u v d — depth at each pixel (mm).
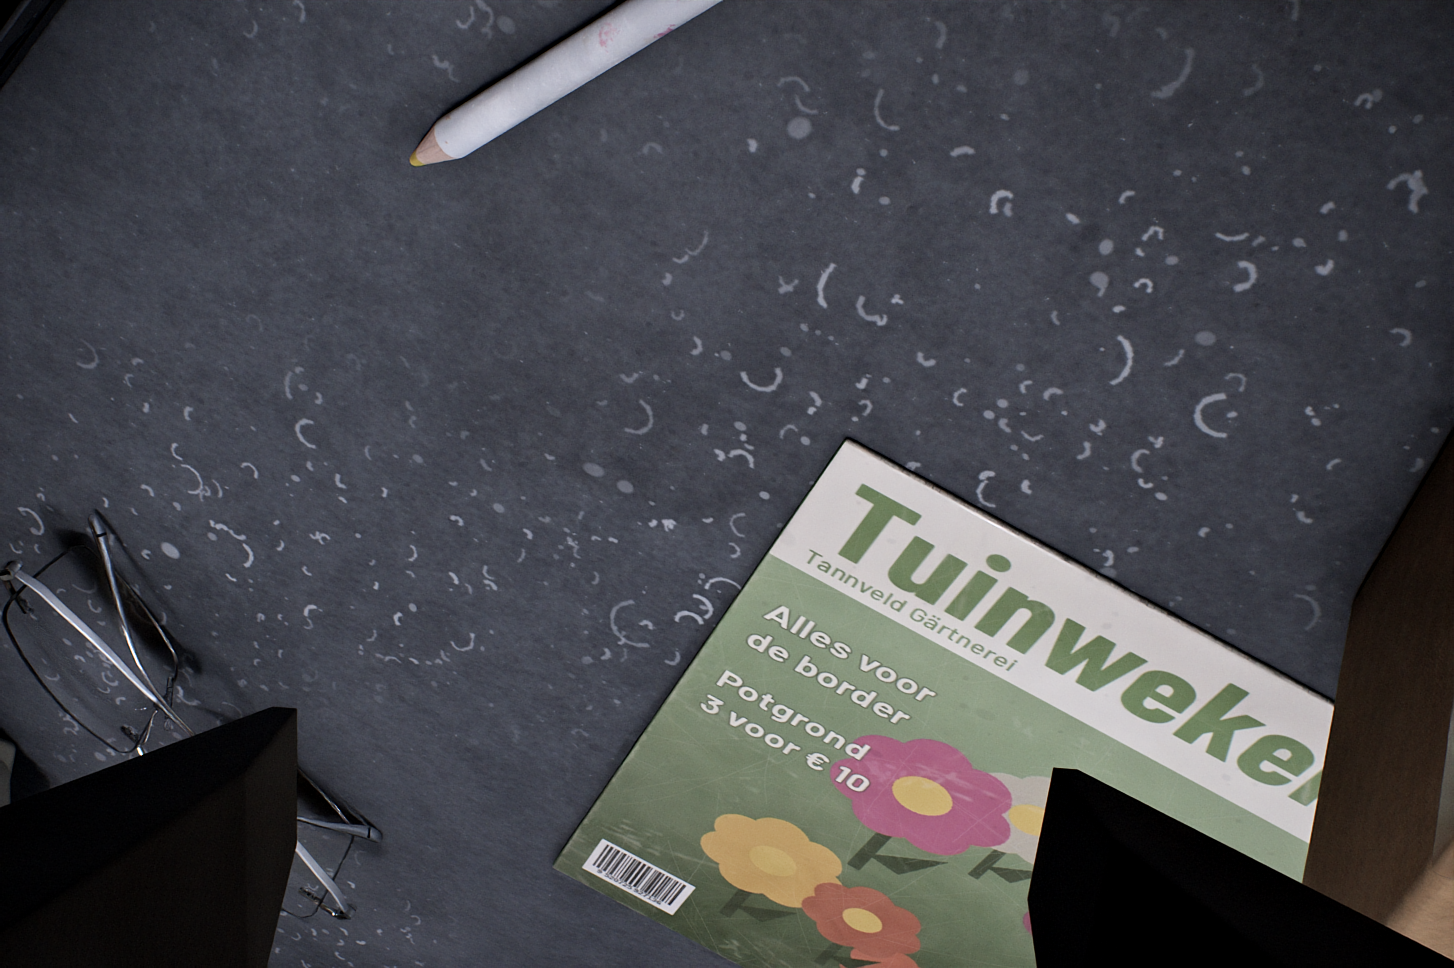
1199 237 347
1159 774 450
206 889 104
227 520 506
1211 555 400
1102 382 378
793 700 476
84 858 90
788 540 436
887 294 380
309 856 570
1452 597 313
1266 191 336
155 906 97
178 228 434
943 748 470
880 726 472
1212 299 356
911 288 377
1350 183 330
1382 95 317
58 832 93
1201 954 98
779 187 370
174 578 533
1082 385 380
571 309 411
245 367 460
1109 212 350
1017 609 427
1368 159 325
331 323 439
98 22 399
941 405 396
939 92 344
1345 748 353
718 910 556
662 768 515
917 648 447
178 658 561
